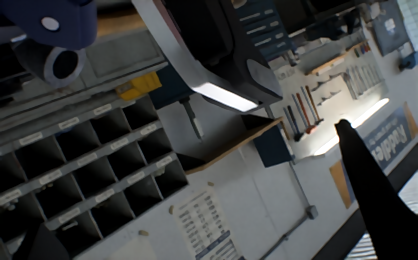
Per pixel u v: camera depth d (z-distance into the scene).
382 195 0.095
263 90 0.547
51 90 2.534
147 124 3.203
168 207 3.548
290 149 4.152
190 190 3.724
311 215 4.558
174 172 3.338
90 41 0.385
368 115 5.550
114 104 3.066
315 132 4.957
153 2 0.434
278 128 4.117
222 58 0.515
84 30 0.373
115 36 0.877
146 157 3.435
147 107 3.295
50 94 2.524
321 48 5.444
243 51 0.537
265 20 3.839
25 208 2.655
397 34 6.855
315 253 4.514
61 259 0.138
